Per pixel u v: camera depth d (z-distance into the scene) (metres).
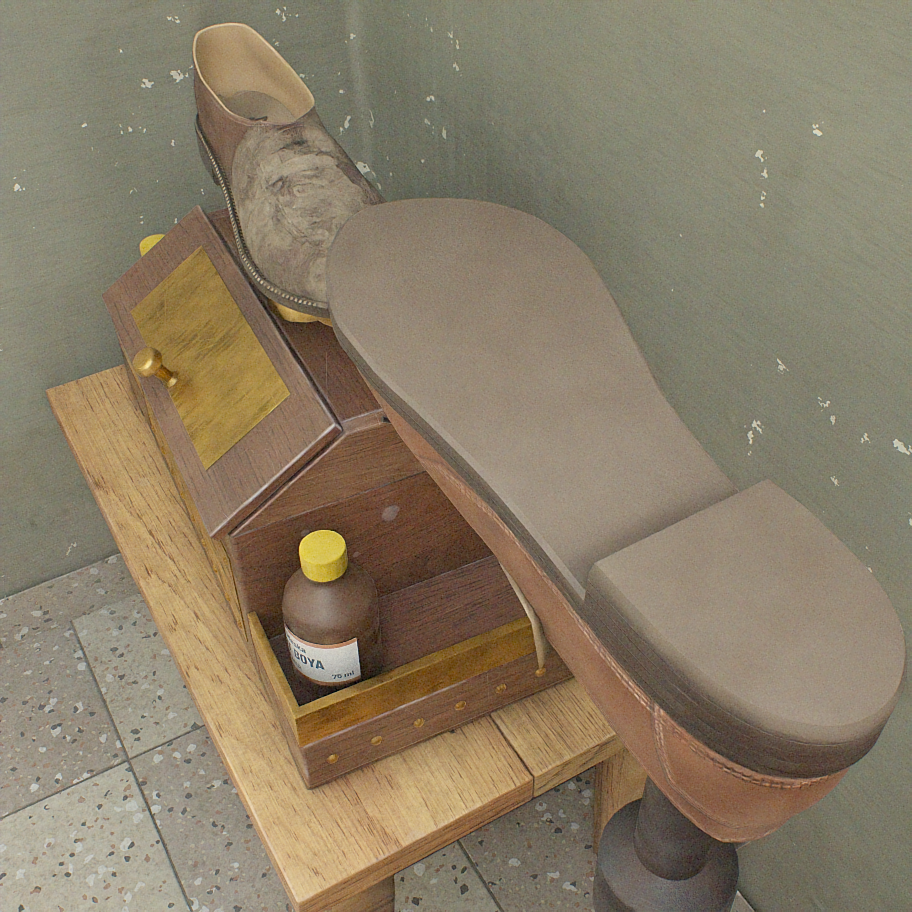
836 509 0.702
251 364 0.770
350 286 0.463
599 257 0.837
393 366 0.428
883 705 0.332
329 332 0.789
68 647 1.299
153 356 0.785
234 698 0.837
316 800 0.774
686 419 0.813
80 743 1.205
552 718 0.820
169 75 1.004
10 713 1.234
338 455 0.719
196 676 0.852
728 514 0.379
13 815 1.144
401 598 0.824
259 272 0.708
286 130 0.712
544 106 0.830
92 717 1.229
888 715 0.335
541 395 0.423
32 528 1.225
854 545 0.699
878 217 0.587
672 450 0.415
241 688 0.843
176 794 1.159
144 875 1.095
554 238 0.487
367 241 0.491
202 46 0.808
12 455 1.156
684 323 0.773
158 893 1.082
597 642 0.389
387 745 0.777
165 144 1.041
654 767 0.395
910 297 0.588
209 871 1.097
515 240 0.486
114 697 1.247
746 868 0.980
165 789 1.163
